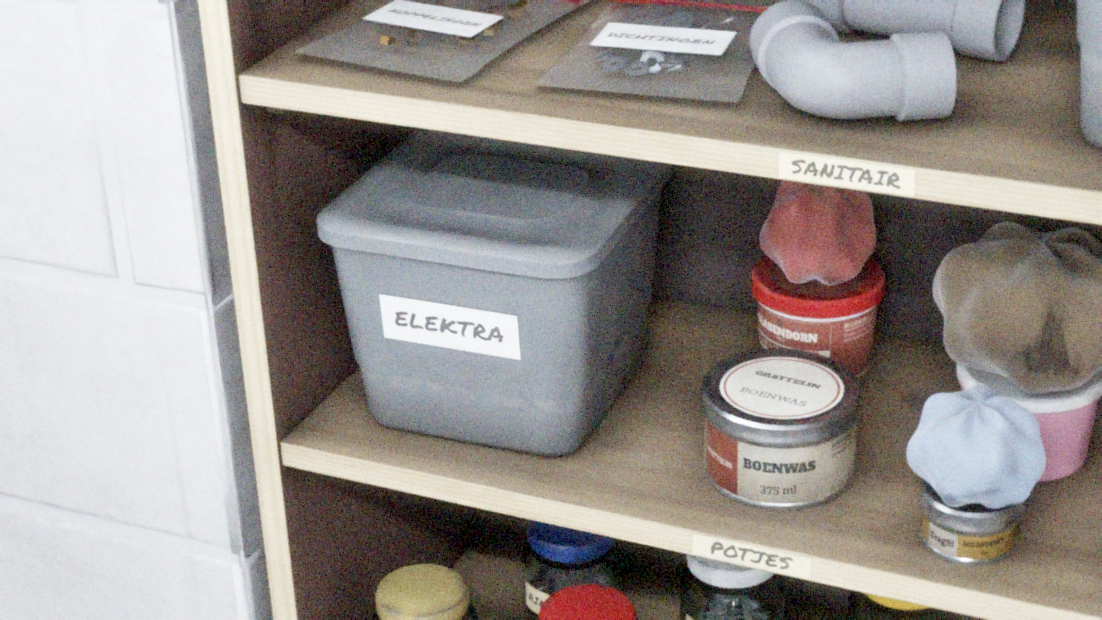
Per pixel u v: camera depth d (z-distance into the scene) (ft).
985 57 3.851
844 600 5.080
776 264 4.522
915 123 3.613
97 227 4.269
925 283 4.586
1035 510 4.014
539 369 4.113
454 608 4.590
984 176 3.402
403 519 5.004
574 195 4.222
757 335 4.702
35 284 4.423
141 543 4.660
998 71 3.826
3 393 4.621
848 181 3.508
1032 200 3.384
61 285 4.393
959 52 3.876
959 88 3.756
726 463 4.063
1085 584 3.788
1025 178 3.385
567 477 4.182
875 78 3.530
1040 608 3.740
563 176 4.312
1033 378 3.941
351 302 4.218
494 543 5.420
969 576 3.823
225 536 4.535
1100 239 4.364
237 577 4.563
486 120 3.762
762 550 3.944
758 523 4.007
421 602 4.606
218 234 4.234
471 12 4.083
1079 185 3.352
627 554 5.304
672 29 3.950
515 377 4.148
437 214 4.171
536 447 4.234
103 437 4.552
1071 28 4.021
